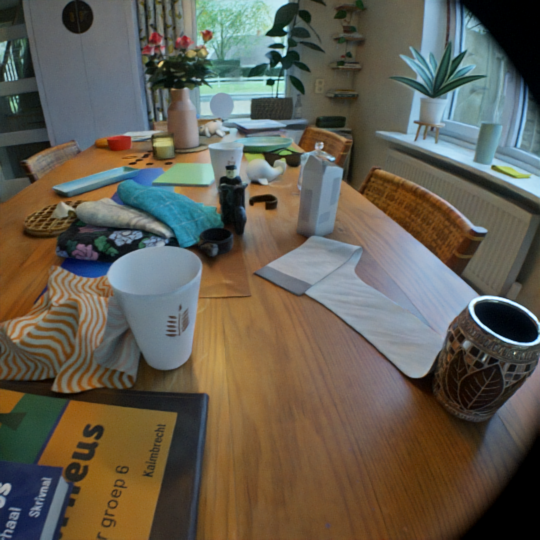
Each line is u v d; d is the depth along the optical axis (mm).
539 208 1190
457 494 211
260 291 454
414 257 518
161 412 279
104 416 277
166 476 234
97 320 360
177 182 892
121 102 2403
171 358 322
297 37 2392
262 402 301
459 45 1694
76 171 1109
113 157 1277
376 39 2298
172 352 316
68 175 1068
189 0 2368
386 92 2290
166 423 270
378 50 2300
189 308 294
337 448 257
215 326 395
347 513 213
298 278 470
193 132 1294
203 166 1036
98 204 584
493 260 1358
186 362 347
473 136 1713
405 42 1962
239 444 266
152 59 1176
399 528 198
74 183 932
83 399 296
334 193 558
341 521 208
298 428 276
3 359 353
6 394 296
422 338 354
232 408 297
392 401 292
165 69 1123
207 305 431
